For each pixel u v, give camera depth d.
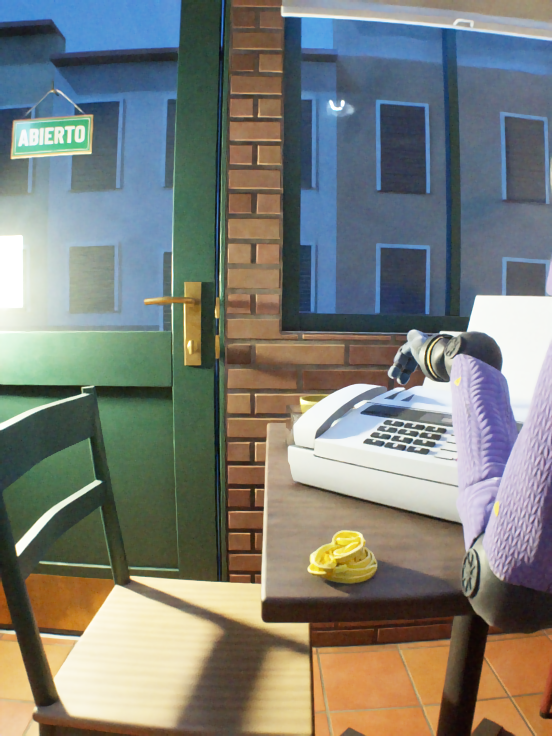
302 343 1.350
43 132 1.265
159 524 1.415
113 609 0.867
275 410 1.364
